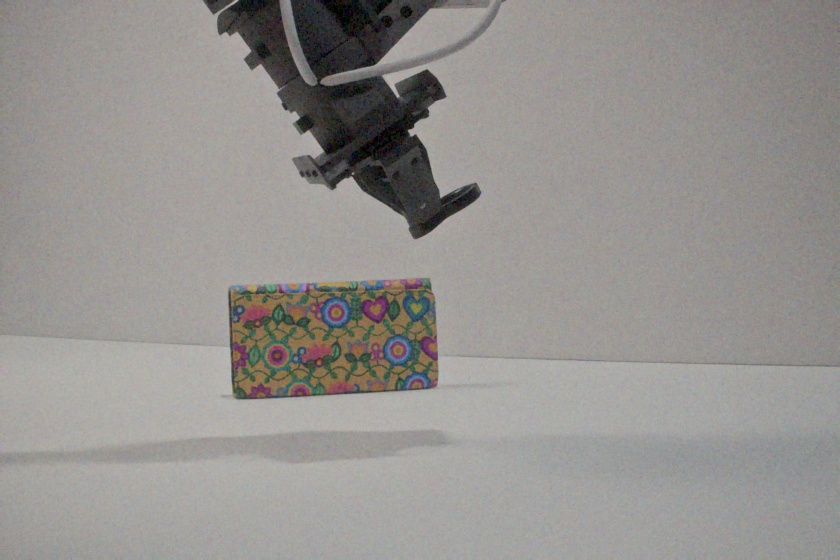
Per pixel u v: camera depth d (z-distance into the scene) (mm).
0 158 1862
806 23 1081
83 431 770
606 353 1222
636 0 1188
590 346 1233
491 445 699
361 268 1410
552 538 460
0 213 1864
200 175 1570
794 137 1094
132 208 1656
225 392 1005
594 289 1228
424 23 1347
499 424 785
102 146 1696
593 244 1228
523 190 1276
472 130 1312
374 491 566
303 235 1463
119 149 1672
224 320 1549
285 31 612
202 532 479
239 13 626
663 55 1173
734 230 1134
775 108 1104
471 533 474
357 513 516
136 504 534
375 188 667
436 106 1340
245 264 1523
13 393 997
